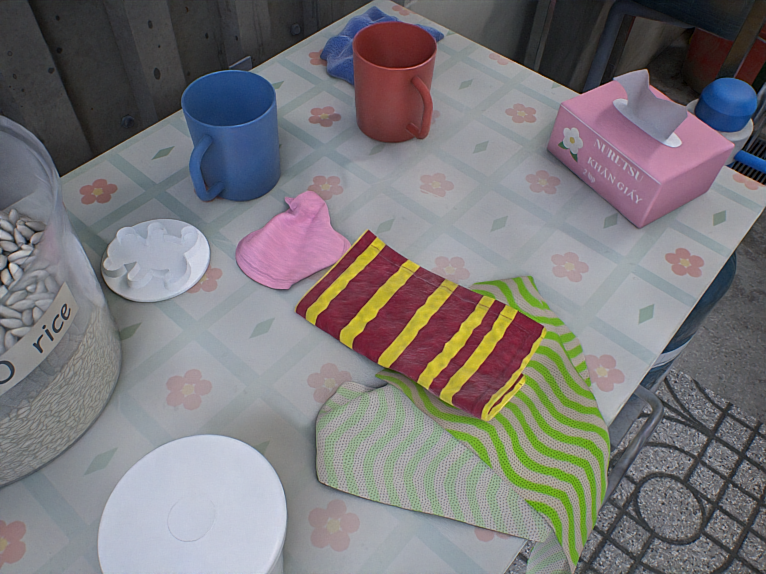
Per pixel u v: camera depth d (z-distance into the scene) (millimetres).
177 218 588
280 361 502
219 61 751
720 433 1354
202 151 532
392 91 606
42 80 576
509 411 472
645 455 1318
